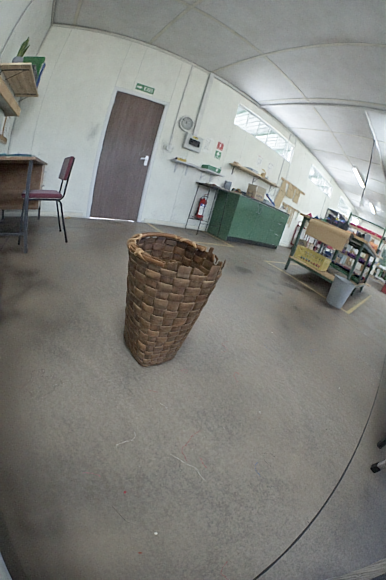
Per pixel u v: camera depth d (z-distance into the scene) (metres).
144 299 0.656
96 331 0.907
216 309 1.368
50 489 0.302
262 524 0.304
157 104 2.414
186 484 0.421
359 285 3.004
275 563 0.173
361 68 0.829
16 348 0.664
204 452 0.526
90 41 1.357
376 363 1.161
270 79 2.034
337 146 3.250
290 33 0.890
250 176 3.938
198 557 0.217
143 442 0.520
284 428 0.638
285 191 4.654
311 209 5.725
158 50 1.829
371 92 1.099
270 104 2.856
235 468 0.483
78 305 1.035
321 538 0.211
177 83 2.302
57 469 0.361
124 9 0.890
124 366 0.776
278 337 1.230
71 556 0.155
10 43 0.498
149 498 0.365
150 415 0.614
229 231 3.600
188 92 2.461
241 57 1.702
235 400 0.741
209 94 2.607
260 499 0.382
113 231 2.477
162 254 0.854
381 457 0.442
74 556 0.158
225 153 3.393
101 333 0.905
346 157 3.497
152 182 3.086
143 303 0.666
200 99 2.609
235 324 1.256
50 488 0.305
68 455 0.411
